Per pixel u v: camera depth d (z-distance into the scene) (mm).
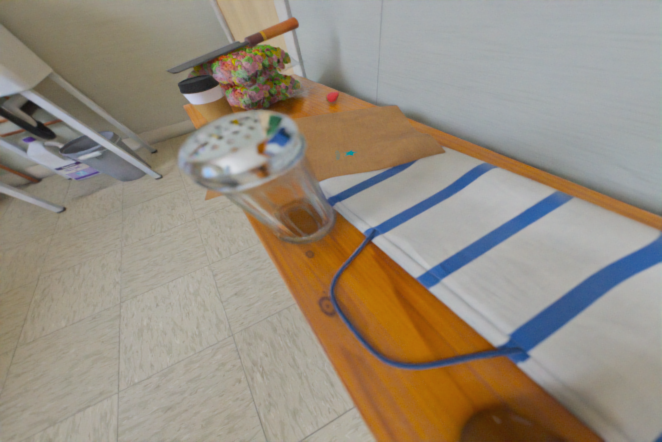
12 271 824
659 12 174
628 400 118
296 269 207
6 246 924
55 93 1039
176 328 602
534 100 274
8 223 1033
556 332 142
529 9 230
